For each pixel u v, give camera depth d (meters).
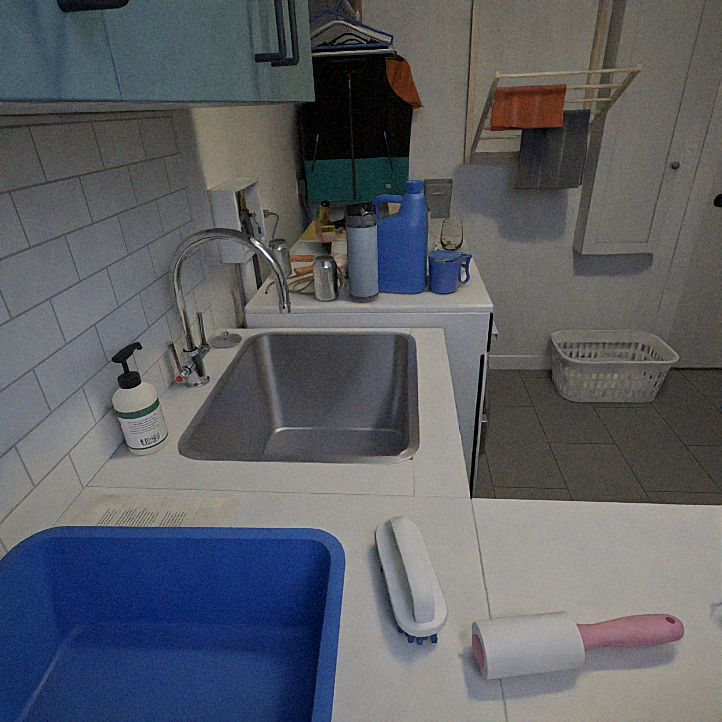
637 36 1.950
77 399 0.753
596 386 2.460
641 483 1.989
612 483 1.996
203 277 1.220
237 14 0.552
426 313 1.254
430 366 1.078
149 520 0.704
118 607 0.552
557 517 0.678
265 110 1.777
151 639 0.542
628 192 2.231
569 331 2.686
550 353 2.810
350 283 1.267
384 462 0.794
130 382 0.788
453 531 0.663
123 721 0.470
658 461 2.103
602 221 2.302
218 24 0.497
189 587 0.534
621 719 0.456
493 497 1.954
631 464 2.093
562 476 2.045
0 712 0.458
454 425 0.879
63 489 0.723
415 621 0.513
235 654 0.523
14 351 0.632
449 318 1.254
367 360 1.271
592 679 0.488
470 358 1.305
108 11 0.313
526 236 2.503
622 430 2.306
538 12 2.054
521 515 0.684
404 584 0.553
